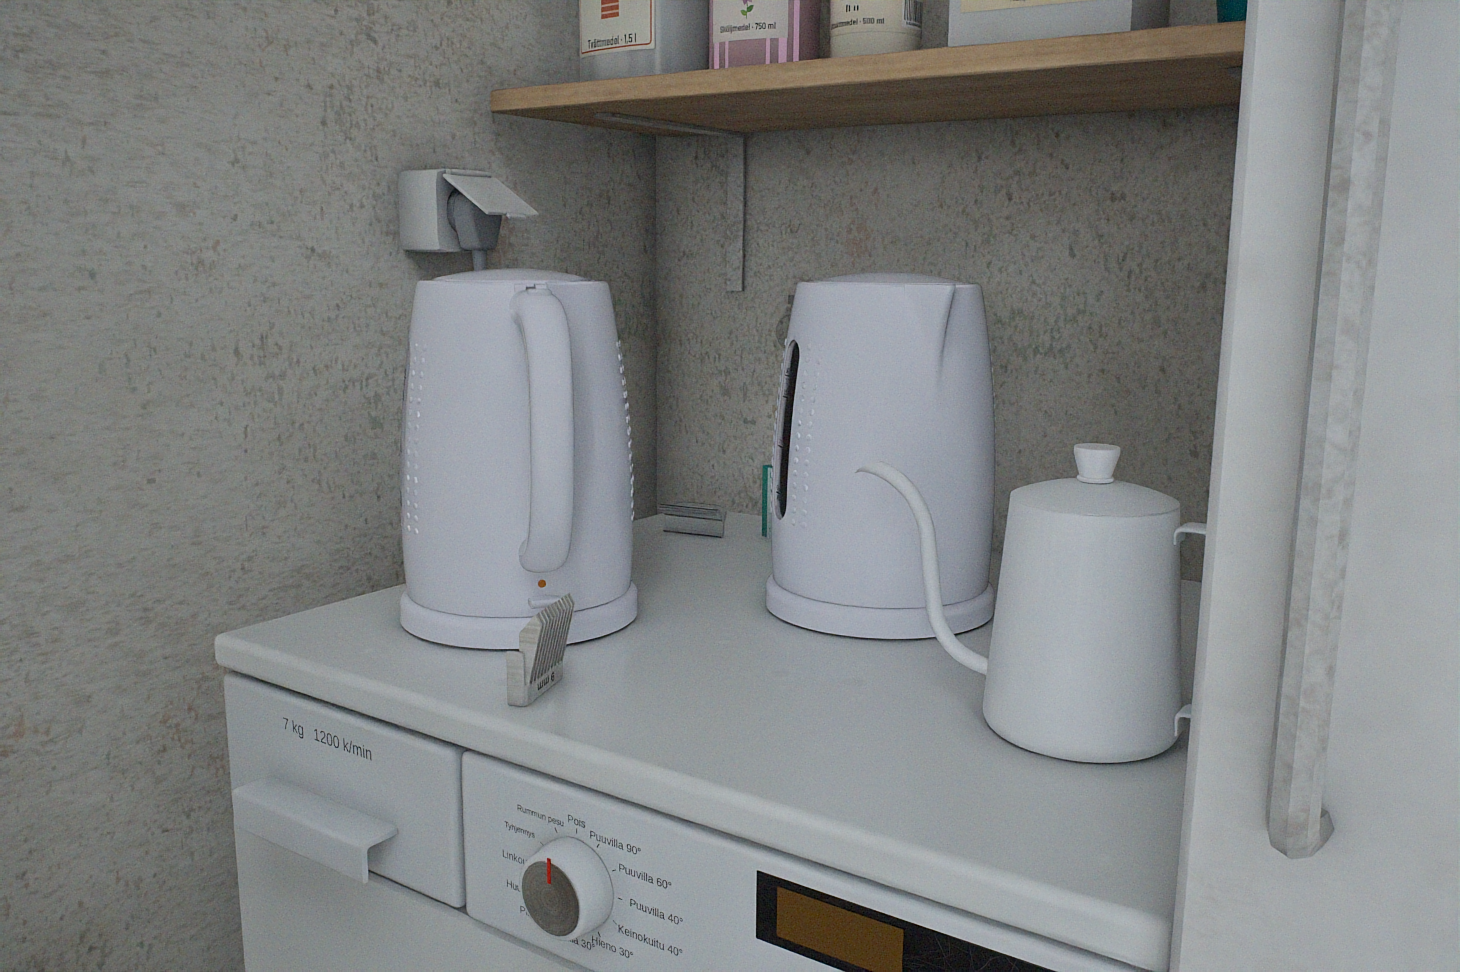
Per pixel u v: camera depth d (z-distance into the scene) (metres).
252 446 0.884
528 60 1.068
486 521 0.730
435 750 0.666
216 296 0.847
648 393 1.260
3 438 0.740
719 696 0.670
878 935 0.516
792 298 1.095
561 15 1.095
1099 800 0.545
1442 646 0.342
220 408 0.860
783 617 0.805
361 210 0.940
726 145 1.179
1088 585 0.571
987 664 0.648
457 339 0.723
